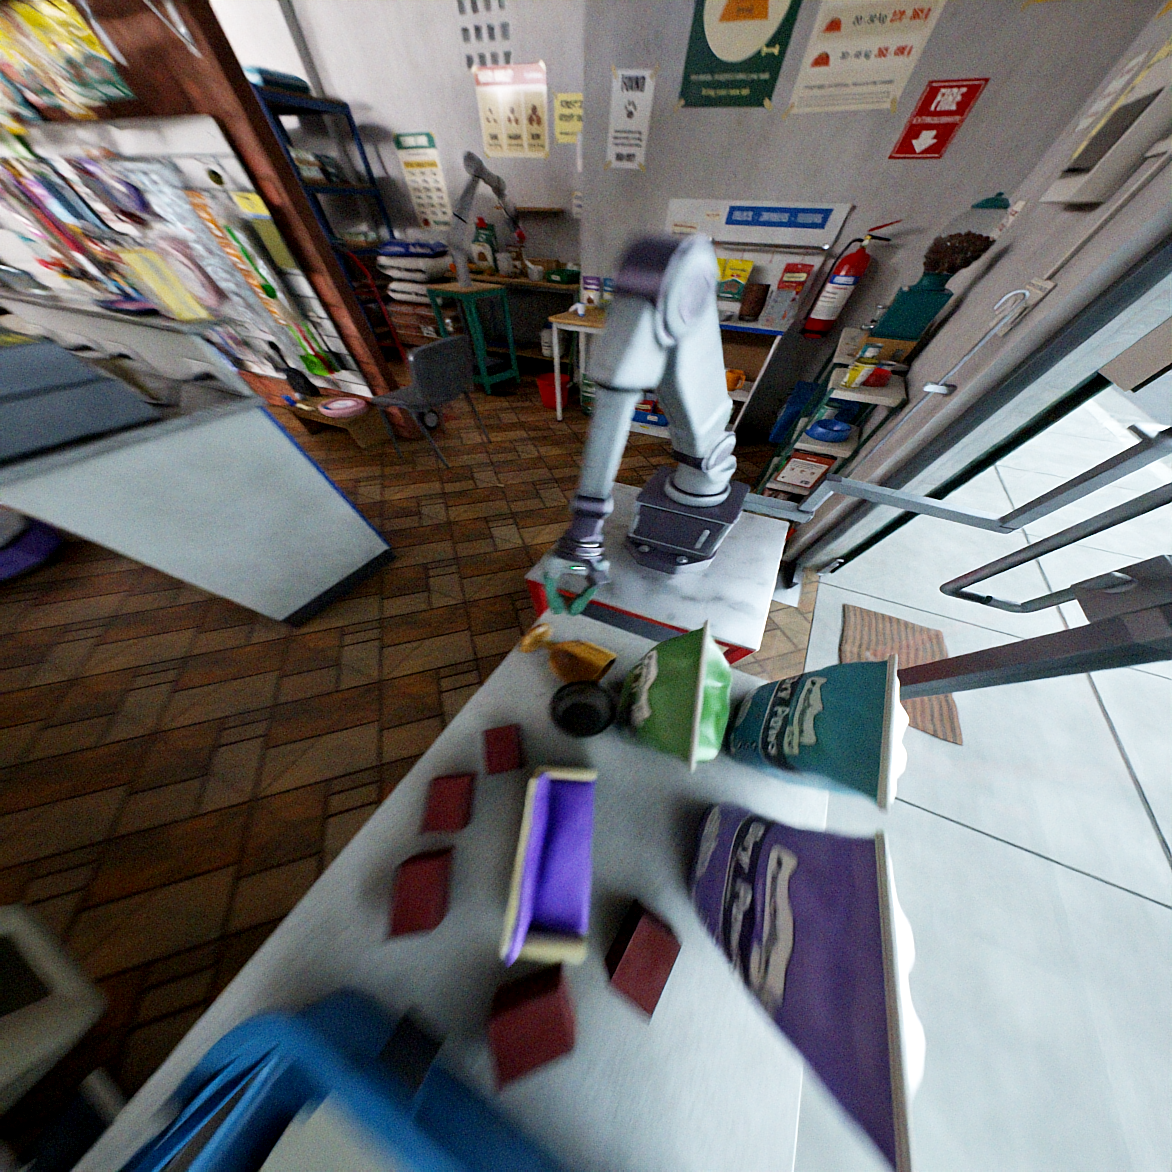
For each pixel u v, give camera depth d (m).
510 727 0.500
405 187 2.894
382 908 0.402
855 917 0.245
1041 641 0.458
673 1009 0.357
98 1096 0.637
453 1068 0.329
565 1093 0.322
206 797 0.998
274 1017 0.273
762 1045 0.342
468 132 2.464
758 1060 0.336
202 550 0.991
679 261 0.225
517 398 3.073
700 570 0.791
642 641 0.657
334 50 2.379
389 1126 0.242
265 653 1.315
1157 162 0.678
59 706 1.164
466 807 0.447
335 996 0.338
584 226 1.988
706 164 1.623
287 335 2.047
